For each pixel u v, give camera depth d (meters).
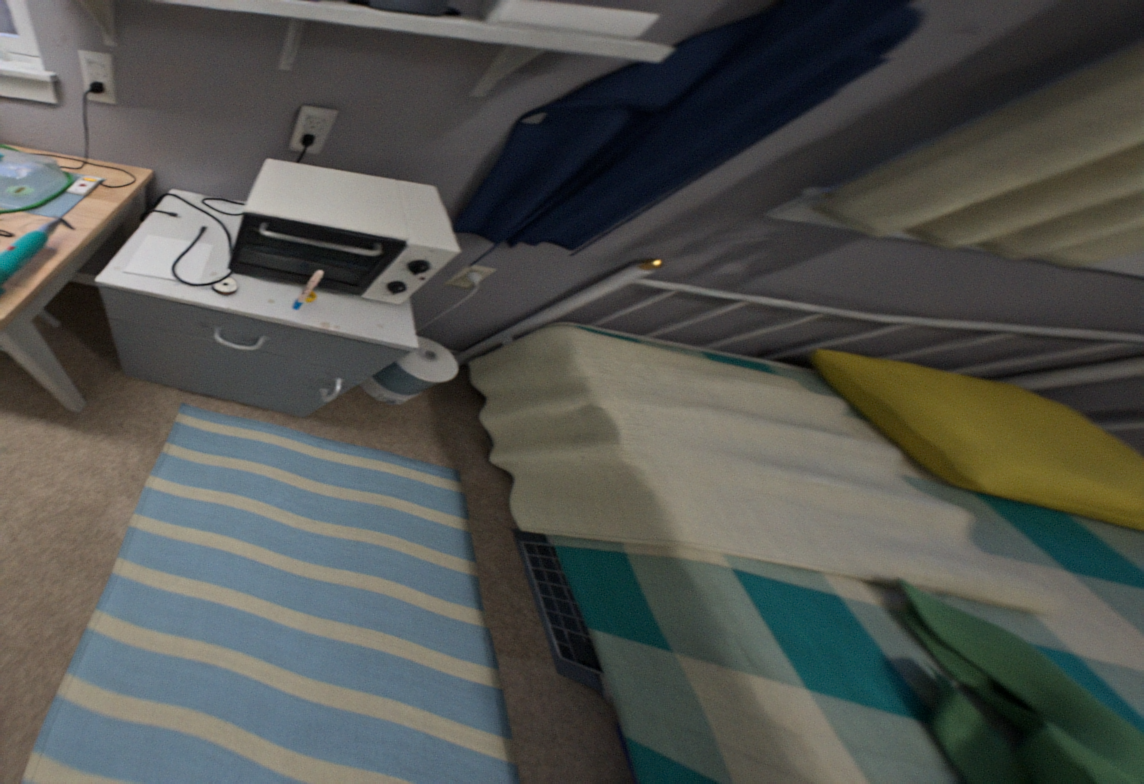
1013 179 0.425
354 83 0.656
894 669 0.484
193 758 0.644
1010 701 0.465
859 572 0.556
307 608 0.808
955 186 0.457
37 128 0.907
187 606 0.794
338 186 0.662
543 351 0.934
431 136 0.704
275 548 0.887
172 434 1.077
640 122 0.580
